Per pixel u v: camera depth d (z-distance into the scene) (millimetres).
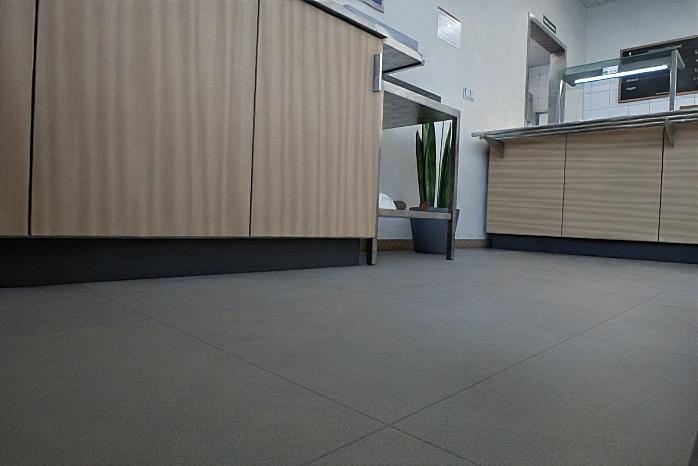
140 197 1075
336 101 1525
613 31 4997
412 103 1953
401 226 2825
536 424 395
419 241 2618
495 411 421
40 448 318
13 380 442
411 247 2898
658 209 2712
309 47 1429
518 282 1419
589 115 5172
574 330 772
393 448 344
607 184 2913
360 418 395
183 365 513
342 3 2369
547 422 400
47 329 636
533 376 524
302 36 1406
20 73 891
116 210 1037
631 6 4870
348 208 1592
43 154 927
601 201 2938
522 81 4004
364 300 987
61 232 958
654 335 754
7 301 809
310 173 1457
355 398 439
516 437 369
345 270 1561
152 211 1097
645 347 673
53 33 928
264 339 638
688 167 2607
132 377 467
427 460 328
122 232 1049
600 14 5092
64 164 956
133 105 1053
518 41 3912
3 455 306
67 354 531
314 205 1476
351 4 2418
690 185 2599
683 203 2623
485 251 3080
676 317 924
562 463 330
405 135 2812
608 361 594
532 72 7595
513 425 392
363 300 986
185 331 662
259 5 1289
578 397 462
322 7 1452
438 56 3034
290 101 1385
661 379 527
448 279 1425
